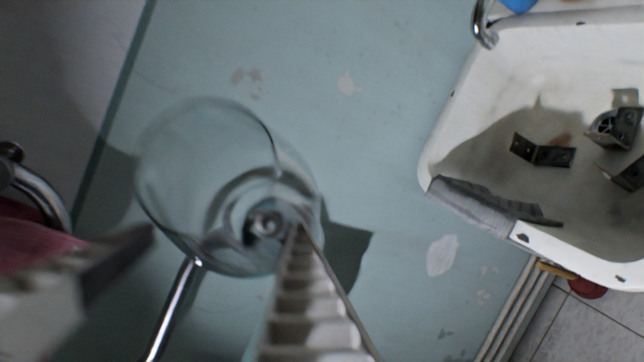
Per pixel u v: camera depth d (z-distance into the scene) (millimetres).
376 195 896
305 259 130
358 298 975
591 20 629
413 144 894
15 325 100
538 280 1252
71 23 568
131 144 651
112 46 597
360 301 981
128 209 682
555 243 572
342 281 936
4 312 97
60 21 562
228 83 684
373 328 1032
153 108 647
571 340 1223
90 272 129
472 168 890
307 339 93
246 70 690
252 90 705
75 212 648
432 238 1016
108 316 727
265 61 698
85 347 728
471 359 1268
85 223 660
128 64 613
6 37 543
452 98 838
